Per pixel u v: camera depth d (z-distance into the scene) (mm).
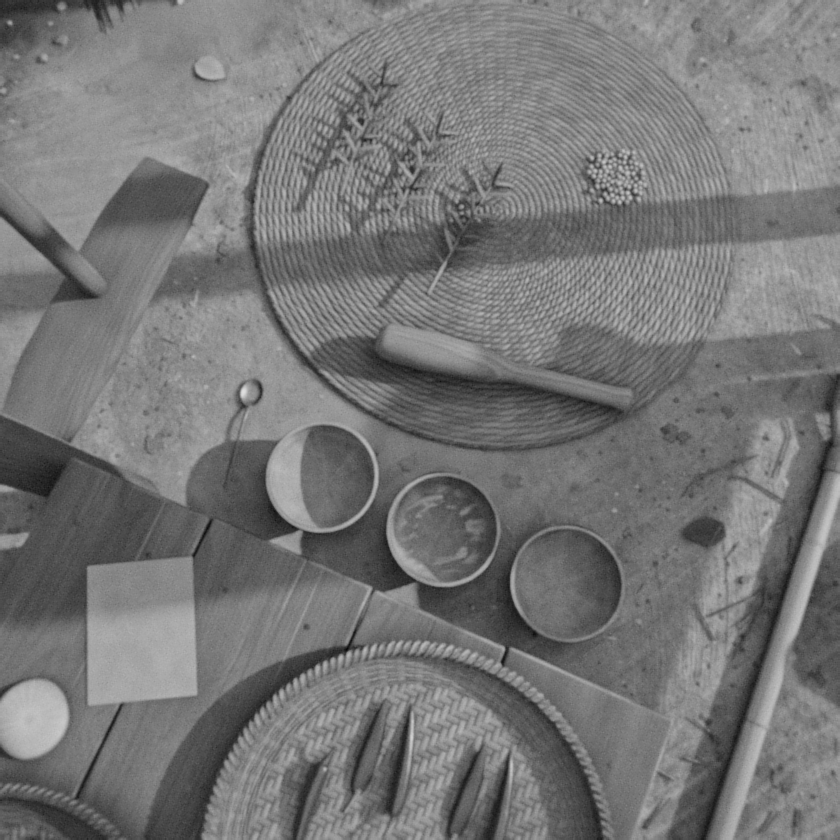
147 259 1086
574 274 1368
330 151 1411
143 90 1445
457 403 1316
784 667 1215
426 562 1251
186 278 1368
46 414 1039
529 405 1317
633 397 1323
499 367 1276
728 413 1330
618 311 1355
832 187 1422
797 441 1322
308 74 1456
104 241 1090
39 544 856
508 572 1269
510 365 1284
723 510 1295
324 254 1369
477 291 1359
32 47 1460
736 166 1428
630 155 1418
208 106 1439
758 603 1264
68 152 1416
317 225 1381
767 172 1427
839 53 1481
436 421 1309
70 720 818
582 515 1290
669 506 1296
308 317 1345
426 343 1269
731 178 1423
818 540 1255
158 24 1474
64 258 953
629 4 1498
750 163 1430
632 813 807
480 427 1308
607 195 1401
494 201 1395
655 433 1321
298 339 1336
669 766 1211
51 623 838
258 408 1321
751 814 1198
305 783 801
